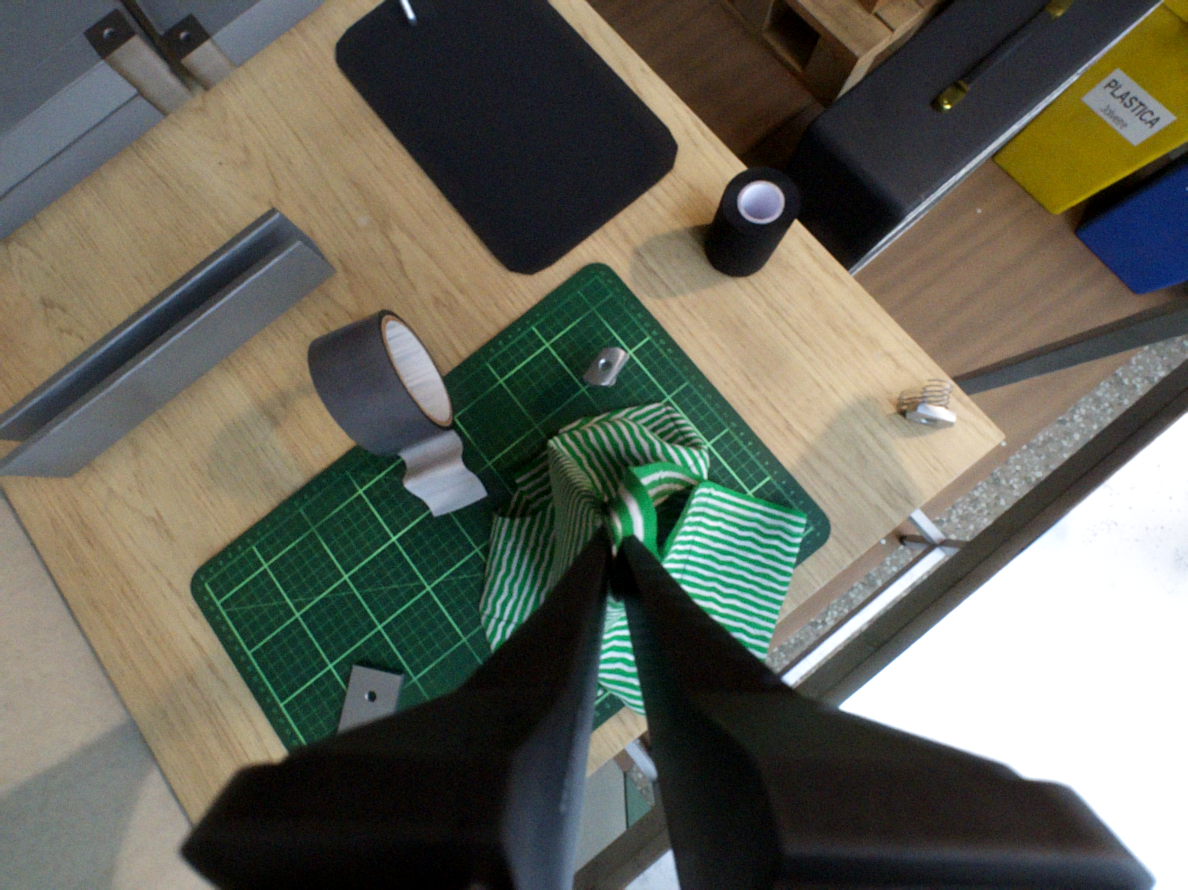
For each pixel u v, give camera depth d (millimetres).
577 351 318
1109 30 617
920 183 609
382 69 357
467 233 338
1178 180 896
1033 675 252
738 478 300
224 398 336
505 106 346
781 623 1042
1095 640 252
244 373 337
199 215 356
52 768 271
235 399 335
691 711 50
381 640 304
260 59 369
